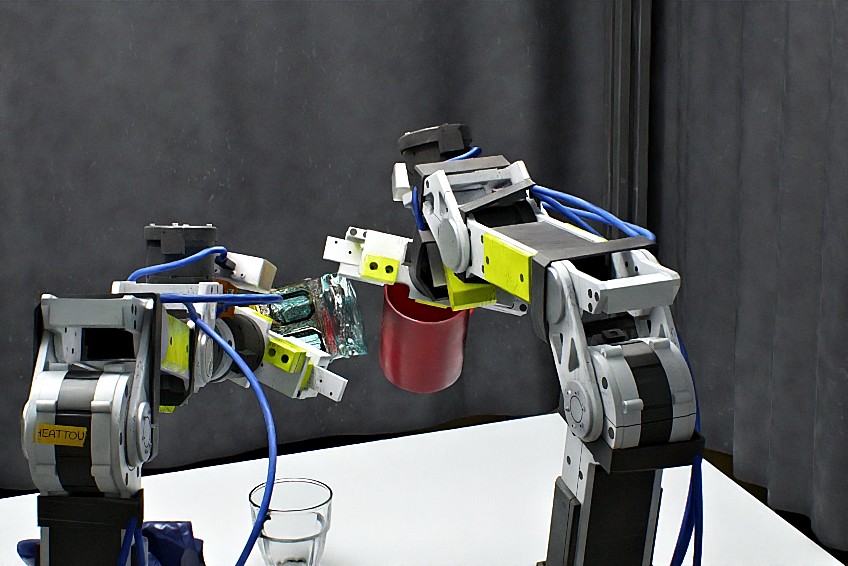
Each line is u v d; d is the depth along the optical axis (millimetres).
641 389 1416
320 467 2361
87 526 1412
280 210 2340
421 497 2276
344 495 2284
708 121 2303
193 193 2288
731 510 2233
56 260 2254
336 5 2286
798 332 2168
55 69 2197
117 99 2232
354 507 2253
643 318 1491
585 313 2526
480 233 1588
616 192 2416
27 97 2185
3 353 2259
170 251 1703
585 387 1431
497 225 1613
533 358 2484
